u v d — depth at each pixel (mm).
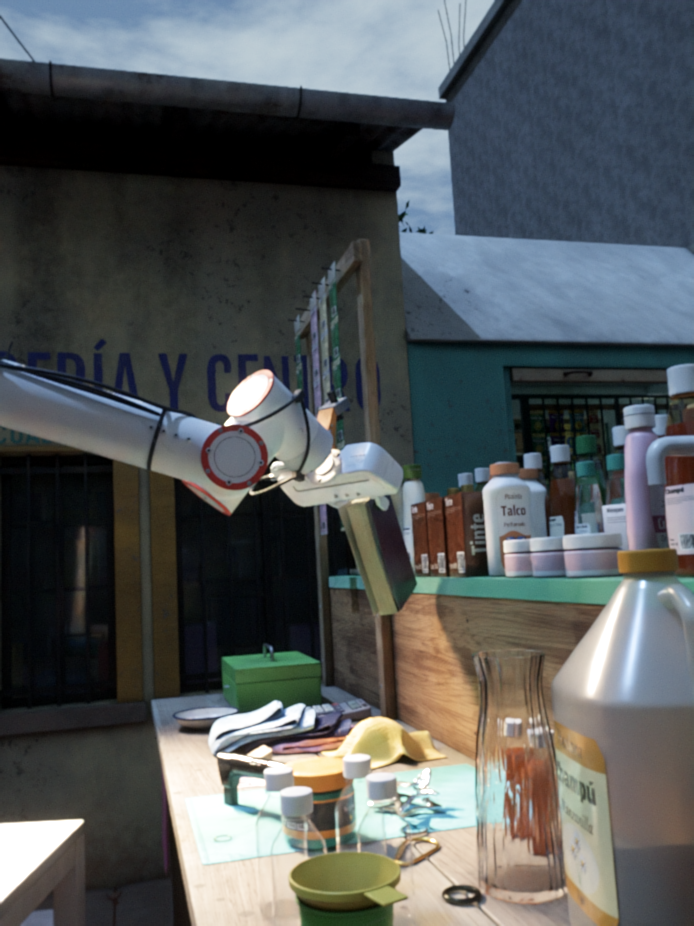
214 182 3294
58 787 2861
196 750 1360
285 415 1105
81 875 1072
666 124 4785
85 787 2882
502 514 1199
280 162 3315
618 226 5264
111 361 3100
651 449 428
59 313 3075
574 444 5464
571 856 623
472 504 1264
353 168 3393
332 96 2811
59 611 2978
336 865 558
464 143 7575
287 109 2804
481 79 7197
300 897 511
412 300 3624
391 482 1158
